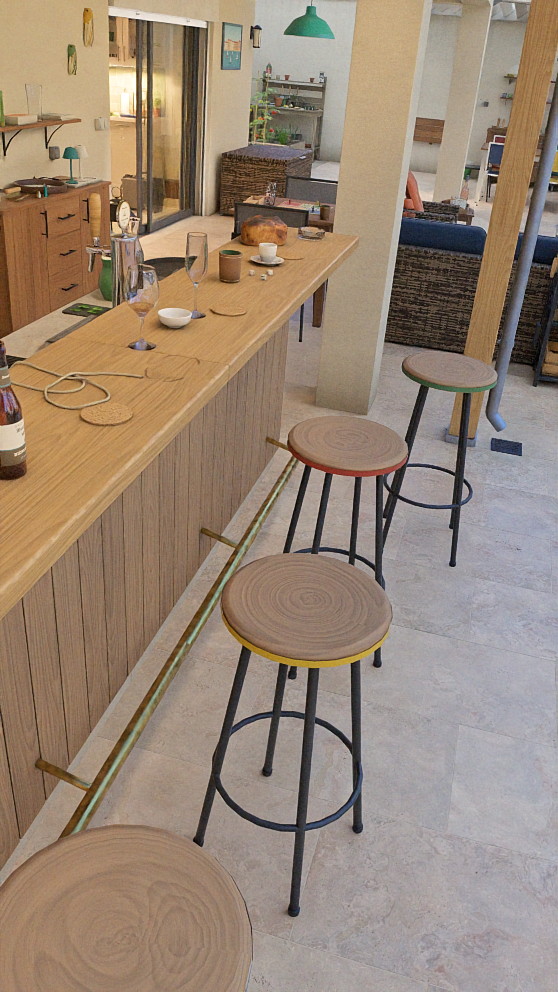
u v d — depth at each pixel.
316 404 4.390
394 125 3.620
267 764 2.115
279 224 2.912
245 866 1.902
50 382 1.655
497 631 2.774
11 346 2.329
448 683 2.523
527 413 4.547
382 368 5.008
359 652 1.488
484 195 12.157
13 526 1.170
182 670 2.484
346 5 13.148
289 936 1.756
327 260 2.806
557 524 3.460
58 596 1.769
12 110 5.067
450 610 2.860
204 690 2.415
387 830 2.022
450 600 2.913
